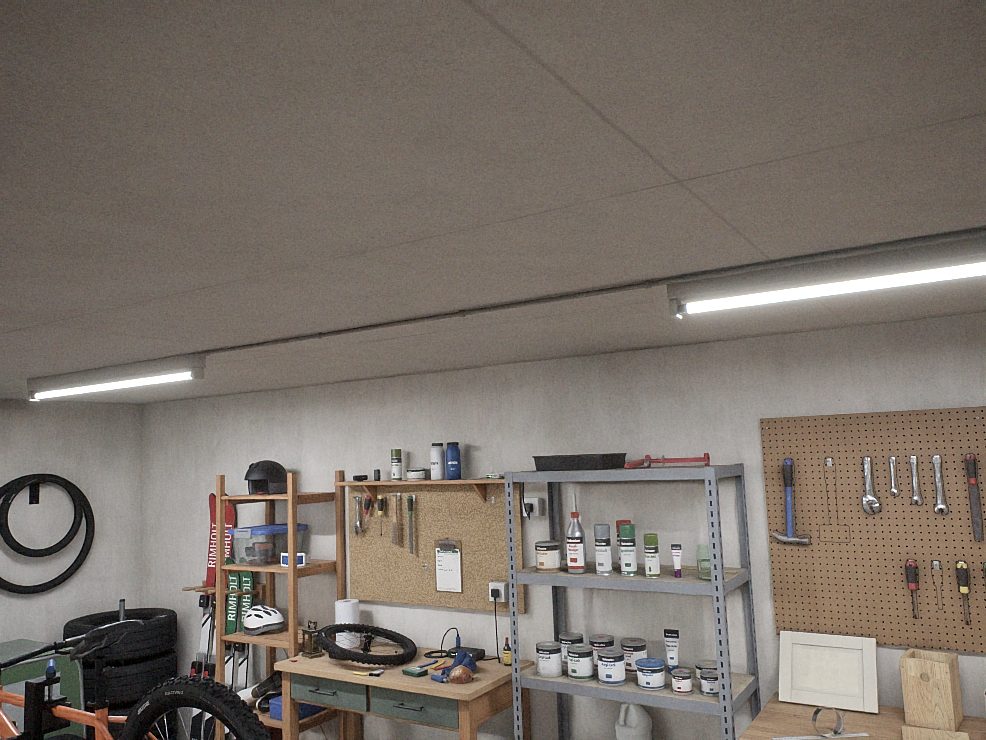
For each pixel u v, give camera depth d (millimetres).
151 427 5349
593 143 1138
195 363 3085
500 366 3877
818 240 1729
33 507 4742
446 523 3938
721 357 3293
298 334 2729
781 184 1348
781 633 3042
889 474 2902
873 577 2905
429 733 3942
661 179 1301
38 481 4674
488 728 3762
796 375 3127
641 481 3441
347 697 3569
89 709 4701
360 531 4193
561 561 3543
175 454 5189
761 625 3127
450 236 1589
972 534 2749
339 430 4421
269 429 4726
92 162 1139
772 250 1802
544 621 3644
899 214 1553
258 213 1398
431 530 3984
